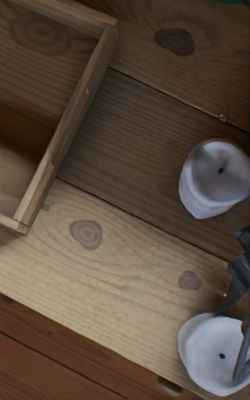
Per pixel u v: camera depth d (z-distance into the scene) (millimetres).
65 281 577
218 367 498
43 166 534
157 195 590
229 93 606
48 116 597
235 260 476
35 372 1289
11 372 1289
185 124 601
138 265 579
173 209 587
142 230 584
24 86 602
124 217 586
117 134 600
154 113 603
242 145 597
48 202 589
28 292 576
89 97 585
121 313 572
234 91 606
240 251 580
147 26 618
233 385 491
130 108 604
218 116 602
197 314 571
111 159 596
